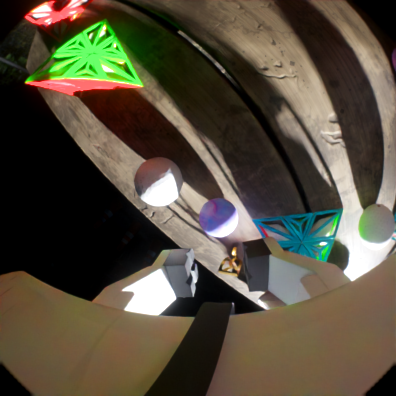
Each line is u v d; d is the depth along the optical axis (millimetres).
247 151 109
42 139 1557
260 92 78
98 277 2129
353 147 71
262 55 61
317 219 122
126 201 1678
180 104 101
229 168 124
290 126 85
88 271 2039
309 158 93
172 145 127
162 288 54
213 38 61
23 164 1769
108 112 121
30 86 823
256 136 99
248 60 66
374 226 69
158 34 64
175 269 56
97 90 97
